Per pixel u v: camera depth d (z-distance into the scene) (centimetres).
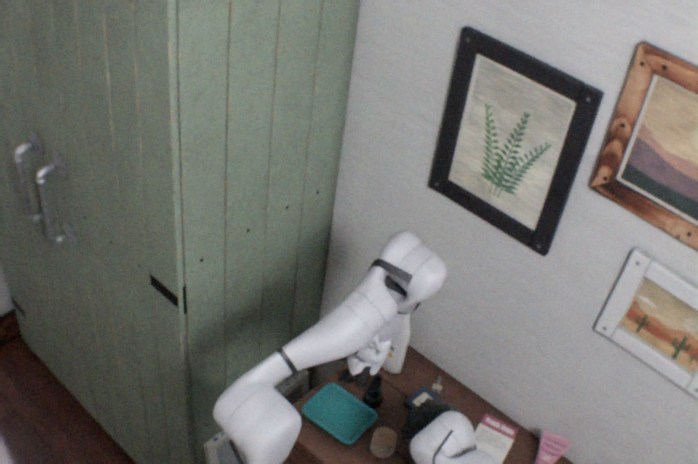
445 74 149.4
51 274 214.7
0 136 196.3
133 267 170.9
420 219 172.7
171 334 172.6
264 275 183.1
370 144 172.9
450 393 185.1
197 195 148.4
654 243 133.4
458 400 183.7
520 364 171.1
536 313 161.0
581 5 122.6
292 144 163.9
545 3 127.2
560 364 162.6
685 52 113.7
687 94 115.8
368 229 186.6
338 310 107.6
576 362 159.1
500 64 137.5
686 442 147.1
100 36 136.4
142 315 179.7
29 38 158.1
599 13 121.1
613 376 153.5
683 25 111.9
